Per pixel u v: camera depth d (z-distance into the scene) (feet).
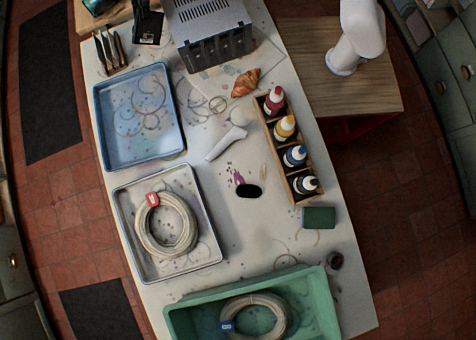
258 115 2.607
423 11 4.289
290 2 5.691
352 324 2.428
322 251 2.520
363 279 2.474
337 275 2.490
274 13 5.669
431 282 4.943
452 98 4.394
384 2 5.276
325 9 5.651
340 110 3.002
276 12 5.671
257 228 2.564
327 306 2.010
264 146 2.641
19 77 5.763
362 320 2.427
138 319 5.083
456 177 5.138
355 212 5.171
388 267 5.030
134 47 2.804
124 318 5.077
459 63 3.881
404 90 5.395
